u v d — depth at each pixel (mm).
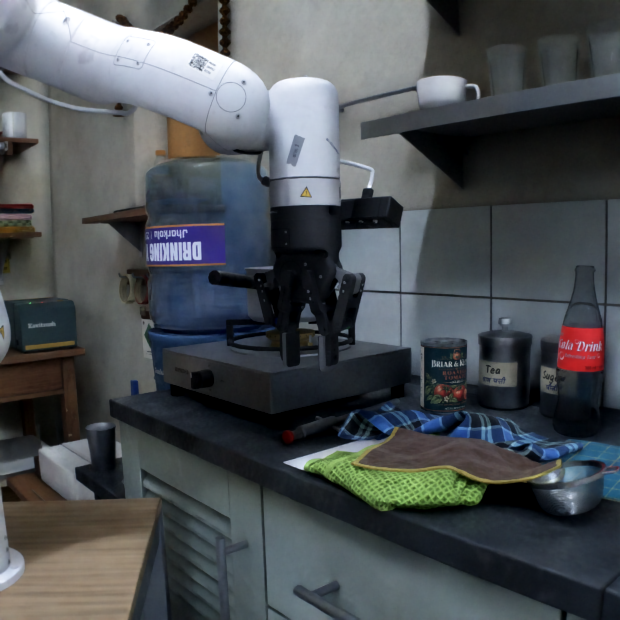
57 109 2513
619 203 867
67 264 2544
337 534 660
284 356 712
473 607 531
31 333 2017
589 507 530
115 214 1766
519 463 631
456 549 522
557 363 789
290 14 1370
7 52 598
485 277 1054
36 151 2584
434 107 859
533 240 979
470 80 1042
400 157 1176
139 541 792
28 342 2013
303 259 681
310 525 694
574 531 517
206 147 1894
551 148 945
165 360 1063
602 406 922
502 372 916
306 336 1023
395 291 1210
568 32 899
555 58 921
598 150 888
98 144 2213
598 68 871
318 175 648
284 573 741
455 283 1103
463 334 1100
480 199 1054
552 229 952
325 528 674
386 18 1164
